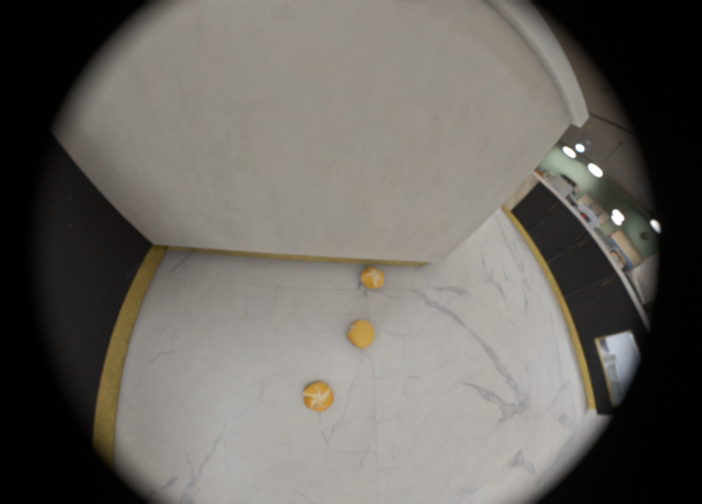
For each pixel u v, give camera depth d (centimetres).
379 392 41.7
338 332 53.6
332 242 52.4
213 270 57.2
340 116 20.5
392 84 15.3
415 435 30.7
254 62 10.8
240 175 28.4
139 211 28.4
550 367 40.2
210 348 39.5
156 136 14.2
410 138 23.3
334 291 62.9
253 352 43.4
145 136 12.8
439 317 61.9
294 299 58.1
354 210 40.3
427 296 67.7
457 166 26.9
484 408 34.2
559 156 209.1
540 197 110.8
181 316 42.0
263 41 8.4
